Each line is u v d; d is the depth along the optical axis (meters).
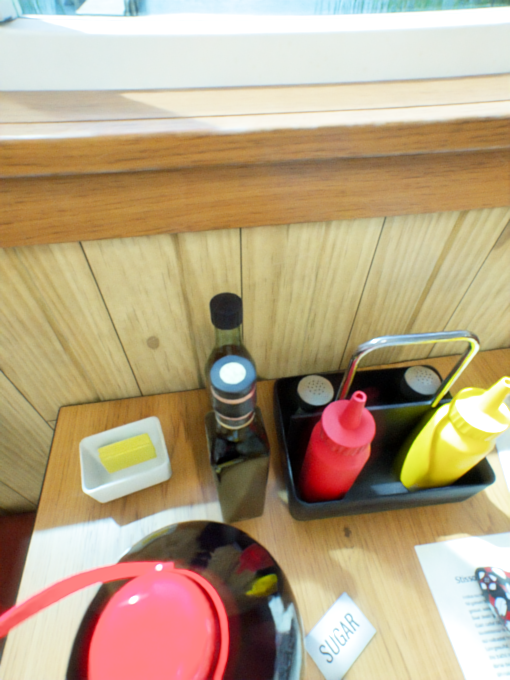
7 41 0.258
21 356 0.390
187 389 0.487
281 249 0.341
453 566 0.343
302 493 0.371
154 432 0.409
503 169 0.303
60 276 0.324
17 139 0.218
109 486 0.342
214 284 0.360
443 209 0.323
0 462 0.551
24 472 0.587
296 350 0.462
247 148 0.242
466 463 0.310
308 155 0.252
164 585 0.115
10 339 0.370
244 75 0.292
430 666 0.297
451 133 0.257
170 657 0.104
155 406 0.458
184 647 0.105
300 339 0.447
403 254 0.370
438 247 0.371
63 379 0.430
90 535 0.359
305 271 0.366
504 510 0.377
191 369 0.456
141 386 0.465
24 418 0.476
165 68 0.281
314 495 0.347
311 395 0.362
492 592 0.312
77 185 0.257
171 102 0.265
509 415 0.286
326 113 0.252
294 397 0.438
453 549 0.353
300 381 0.377
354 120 0.243
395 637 0.309
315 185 0.286
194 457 0.413
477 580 0.329
